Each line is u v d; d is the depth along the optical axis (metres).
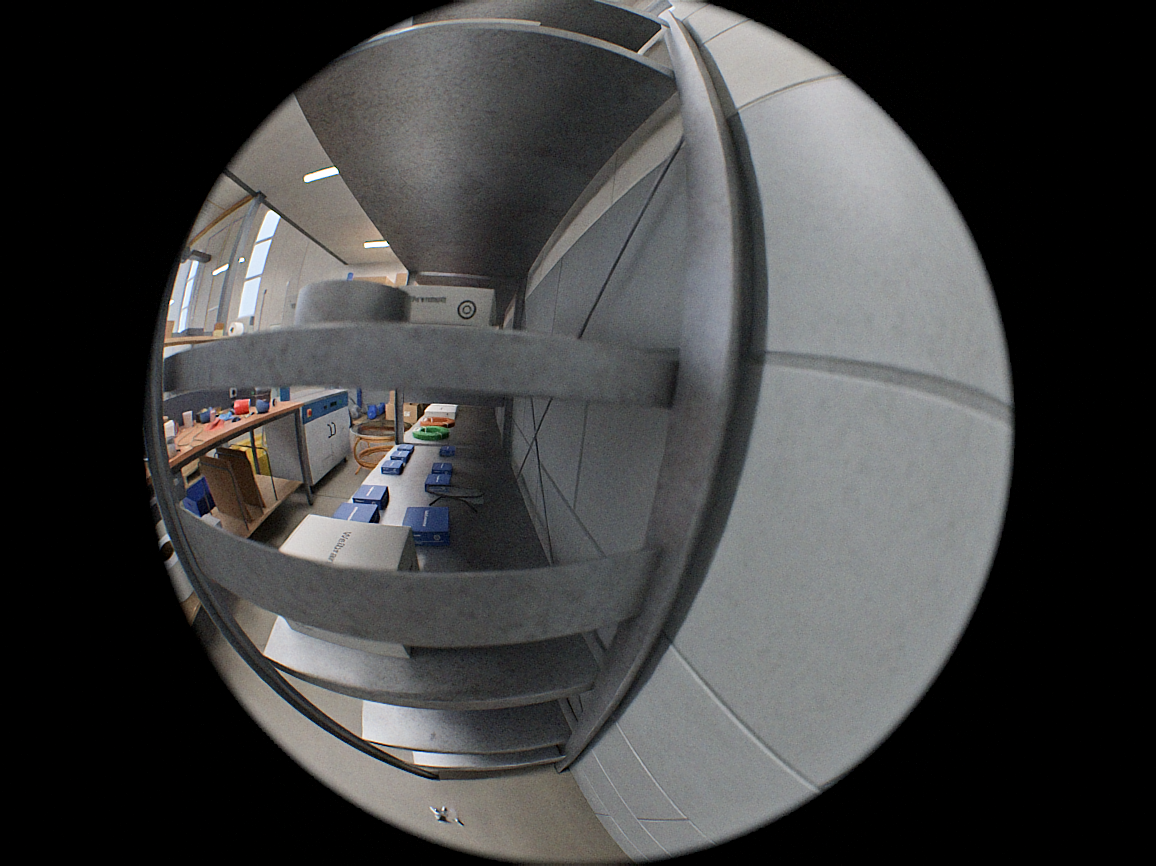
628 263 0.290
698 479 0.139
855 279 0.072
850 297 0.078
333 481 1.931
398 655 0.196
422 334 0.106
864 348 0.076
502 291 1.132
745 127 0.095
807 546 0.101
